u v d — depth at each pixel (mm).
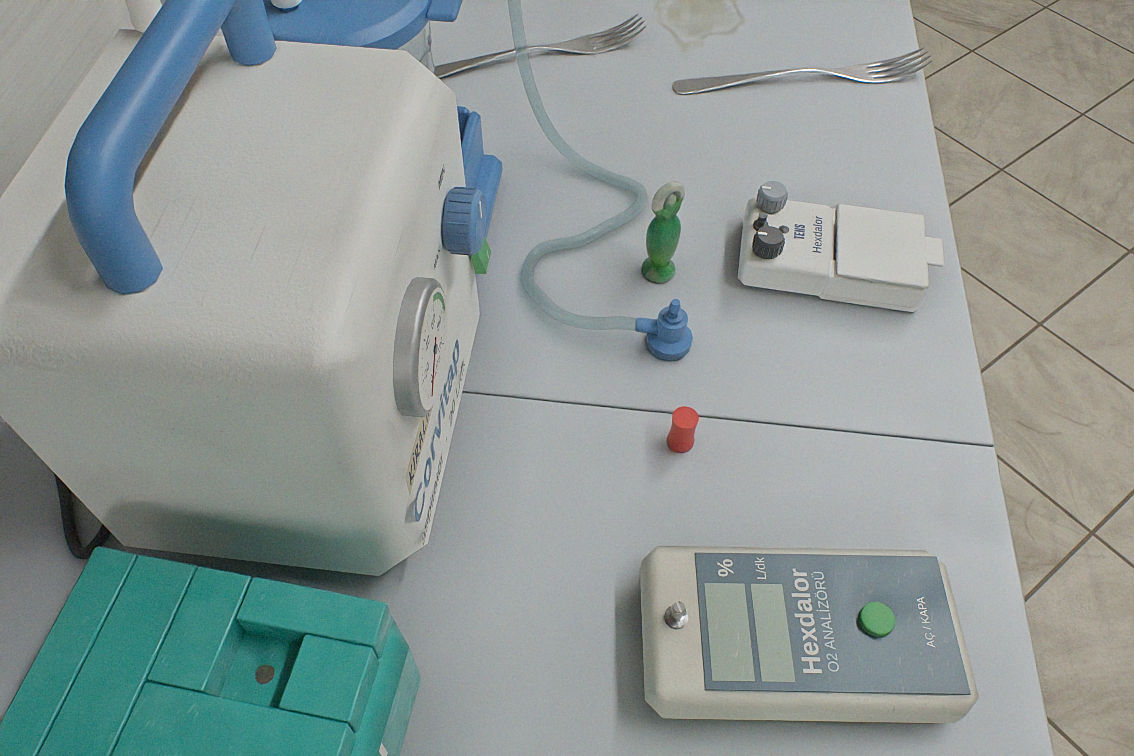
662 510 477
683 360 536
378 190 341
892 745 408
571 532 469
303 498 368
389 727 359
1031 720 415
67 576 454
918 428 509
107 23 542
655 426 508
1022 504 1488
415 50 717
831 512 477
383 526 399
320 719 325
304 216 324
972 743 409
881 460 496
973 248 1832
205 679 332
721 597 414
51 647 338
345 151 345
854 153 647
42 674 332
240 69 375
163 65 299
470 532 469
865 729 412
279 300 300
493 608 445
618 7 754
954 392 523
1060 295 1759
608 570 457
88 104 361
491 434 505
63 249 314
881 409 516
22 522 471
